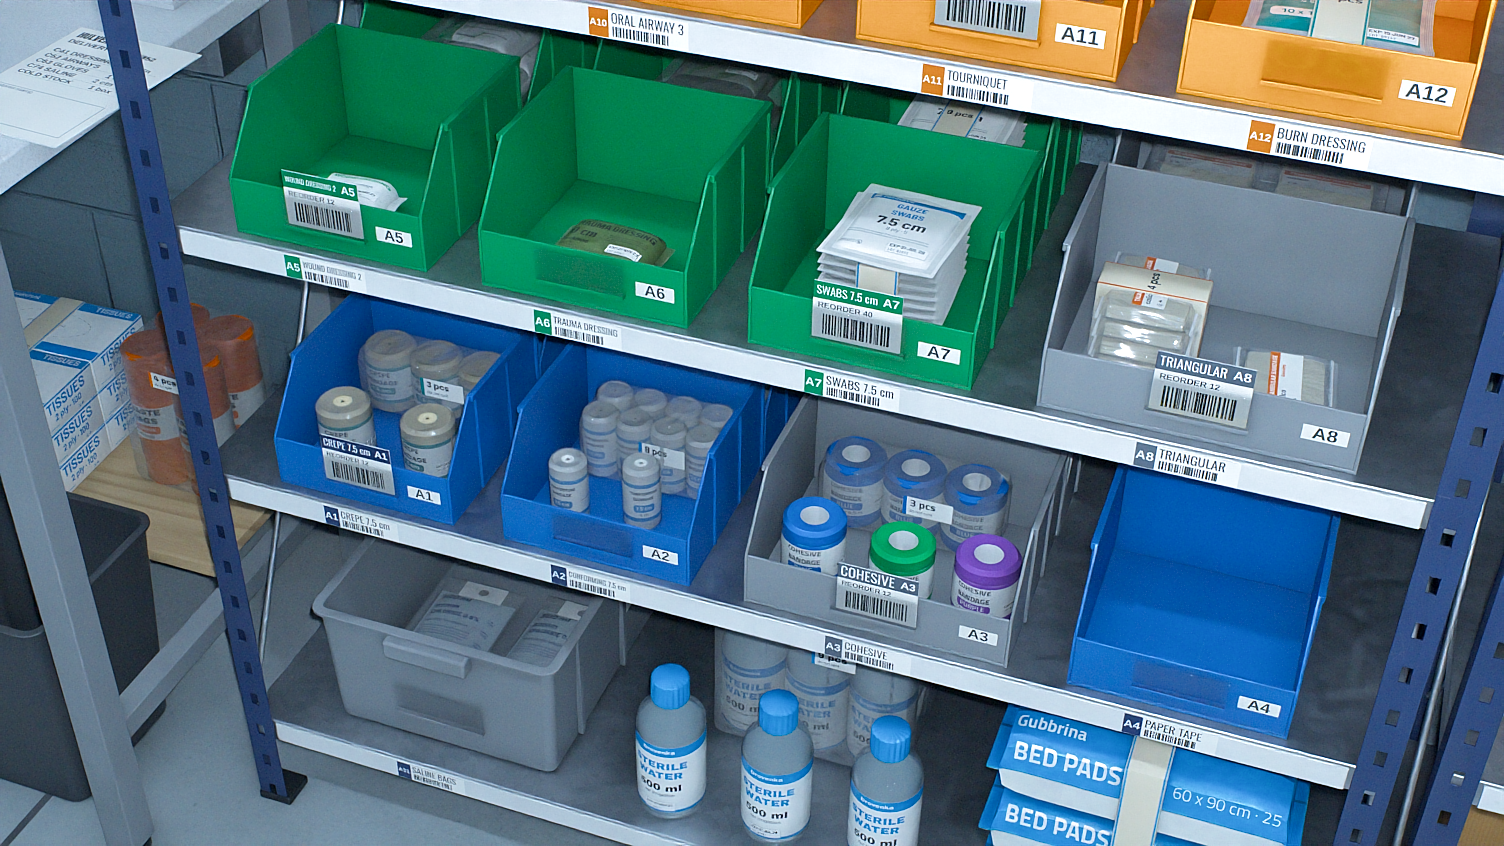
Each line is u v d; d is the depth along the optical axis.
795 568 1.766
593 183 1.847
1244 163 1.785
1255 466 1.509
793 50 1.442
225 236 1.767
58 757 2.195
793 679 2.081
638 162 1.816
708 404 1.958
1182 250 1.665
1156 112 1.367
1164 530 1.845
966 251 1.744
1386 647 1.774
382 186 1.765
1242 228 1.633
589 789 2.097
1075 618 1.801
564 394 1.945
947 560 1.860
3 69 1.816
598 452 1.935
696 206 1.814
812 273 1.720
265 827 2.227
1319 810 2.086
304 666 2.247
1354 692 1.725
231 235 1.767
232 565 2.036
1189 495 1.811
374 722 2.174
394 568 2.234
